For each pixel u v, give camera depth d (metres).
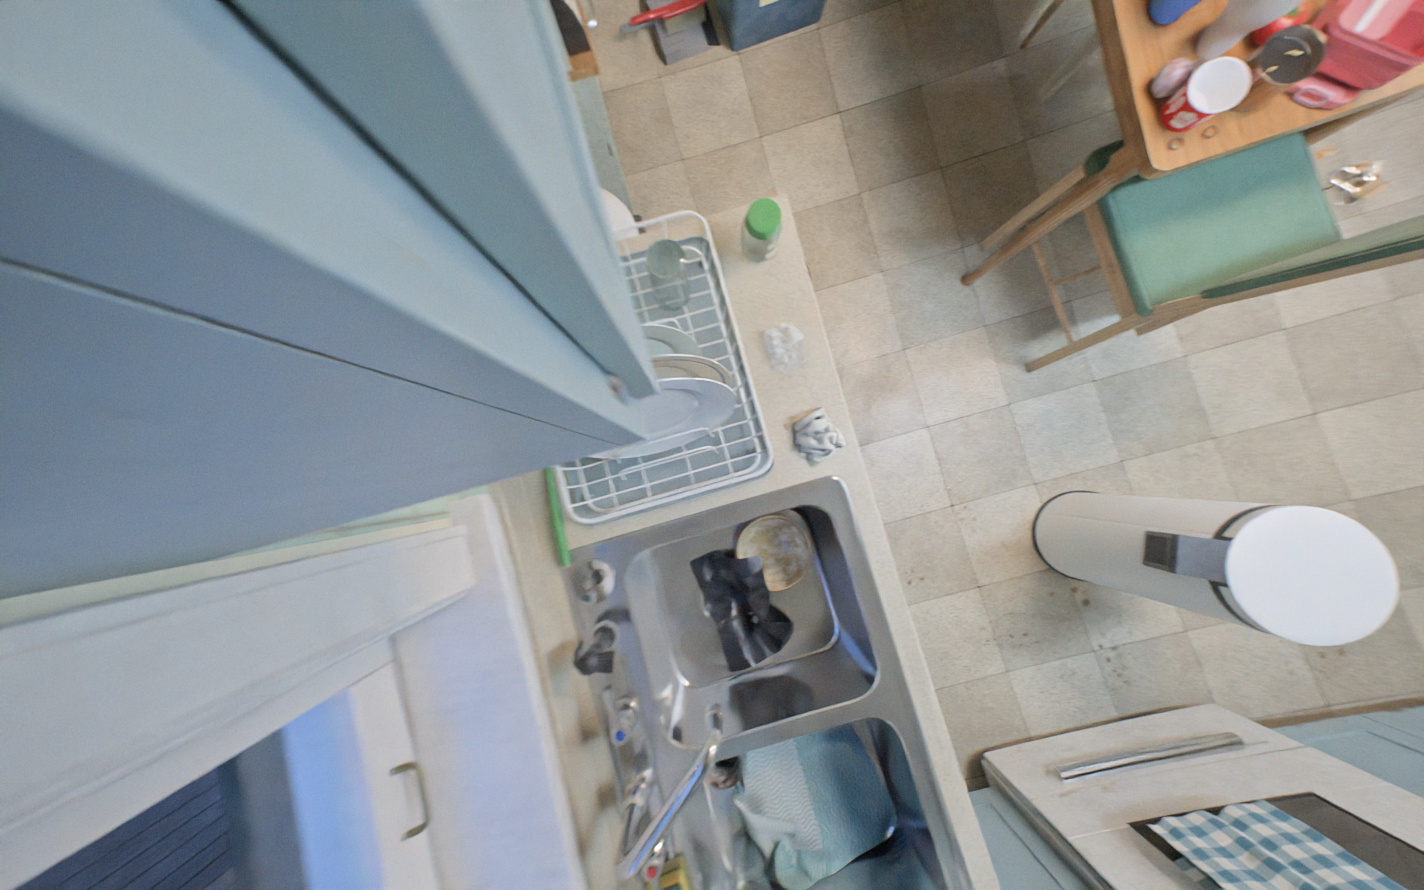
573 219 0.130
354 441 0.133
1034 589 1.737
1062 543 1.609
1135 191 1.292
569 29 0.942
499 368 0.105
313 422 0.109
